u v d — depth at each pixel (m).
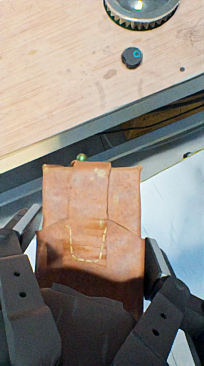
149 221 0.444
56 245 0.126
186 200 0.442
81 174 0.124
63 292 0.078
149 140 0.781
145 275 0.121
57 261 0.124
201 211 0.438
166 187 0.447
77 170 0.124
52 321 0.057
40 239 0.128
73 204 0.124
